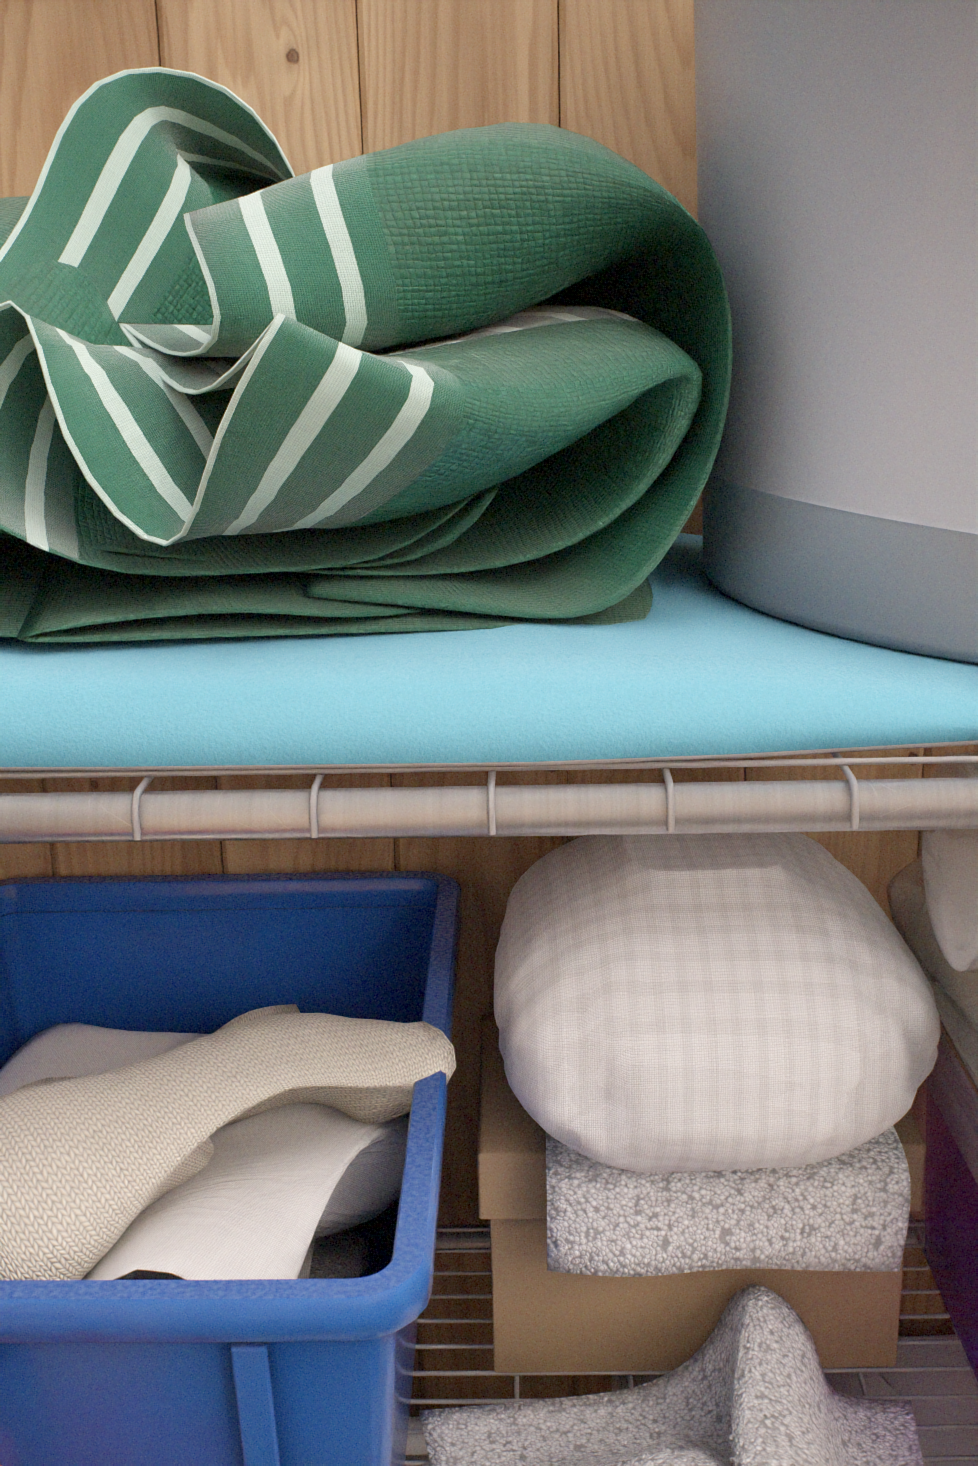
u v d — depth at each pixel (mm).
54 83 736
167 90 606
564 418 493
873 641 534
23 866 856
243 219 496
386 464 482
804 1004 620
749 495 557
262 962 839
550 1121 628
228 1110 564
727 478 568
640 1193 686
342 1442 519
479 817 485
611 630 528
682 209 500
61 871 857
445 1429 718
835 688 493
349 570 545
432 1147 569
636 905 647
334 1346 503
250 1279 495
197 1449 521
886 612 525
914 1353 891
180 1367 508
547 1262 694
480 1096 767
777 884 654
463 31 726
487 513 635
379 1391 513
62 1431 519
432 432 472
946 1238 802
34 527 516
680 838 694
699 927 638
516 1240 736
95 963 841
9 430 542
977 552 505
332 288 494
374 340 516
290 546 565
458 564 555
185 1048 606
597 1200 685
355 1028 629
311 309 494
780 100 498
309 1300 485
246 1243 550
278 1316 485
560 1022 621
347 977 840
